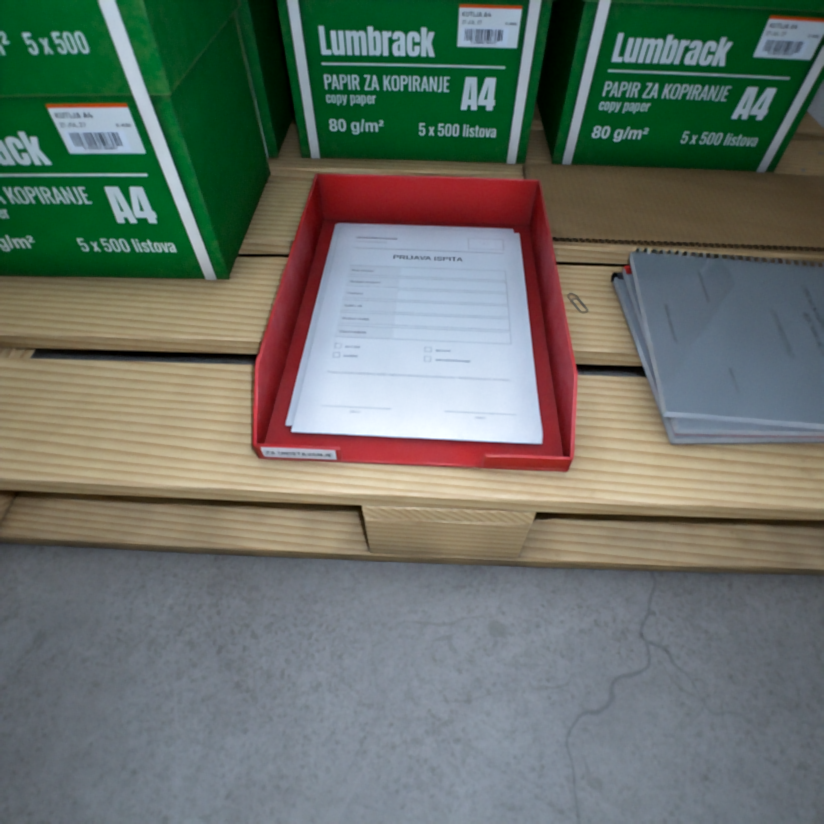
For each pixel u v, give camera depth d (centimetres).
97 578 52.1
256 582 52.0
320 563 53.2
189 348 53.4
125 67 40.4
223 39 53.5
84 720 44.5
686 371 46.2
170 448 44.3
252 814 40.7
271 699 45.7
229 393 48.0
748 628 49.3
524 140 70.5
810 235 62.0
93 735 43.8
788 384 45.4
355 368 48.6
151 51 39.5
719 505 41.3
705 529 53.1
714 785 41.7
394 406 45.9
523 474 42.9
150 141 45.7
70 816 40.4
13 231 53.5
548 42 77.1
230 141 56.9
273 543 52.1
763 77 62.9
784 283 53.0
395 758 43.0
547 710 45.2
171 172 47.5
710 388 45.1
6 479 42.6
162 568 52.8
